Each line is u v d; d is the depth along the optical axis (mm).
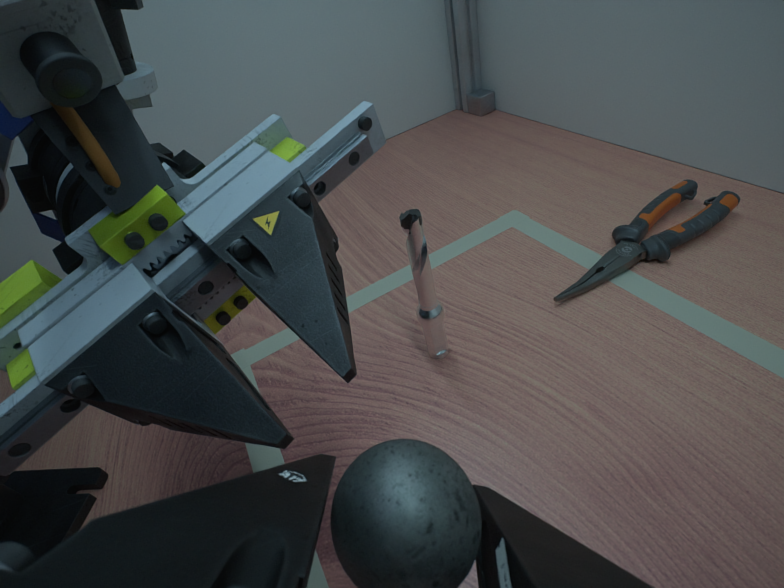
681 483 288
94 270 154
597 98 626
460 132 789
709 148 523
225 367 131
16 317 153
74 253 187
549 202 563
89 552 54
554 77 675
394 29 740
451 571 81
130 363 133
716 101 493
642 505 284
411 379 400
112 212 153
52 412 146
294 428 388
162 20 589
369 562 81
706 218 439
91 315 141
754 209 469
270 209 150
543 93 709
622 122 609
